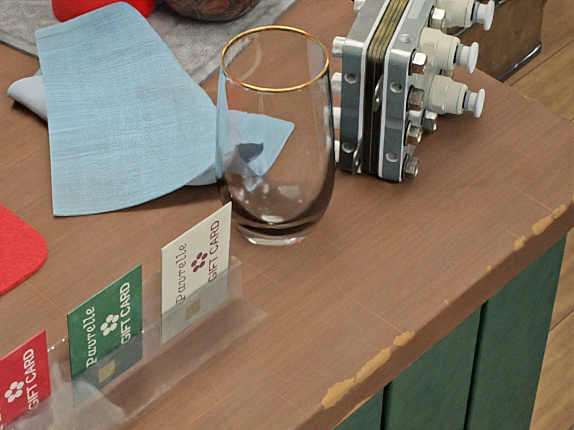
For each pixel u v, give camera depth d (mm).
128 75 1072
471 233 970
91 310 820
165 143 1028
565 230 1005
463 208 987
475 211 984
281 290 939
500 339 1119
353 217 984
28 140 1049
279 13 1140
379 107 963
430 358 1041
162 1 1156
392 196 997
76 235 980
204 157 1010
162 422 868
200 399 879
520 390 1208
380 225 978
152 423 867
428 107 1040
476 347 1103
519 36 2516
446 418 1121
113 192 1003
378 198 996
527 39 2545
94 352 849
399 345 906
